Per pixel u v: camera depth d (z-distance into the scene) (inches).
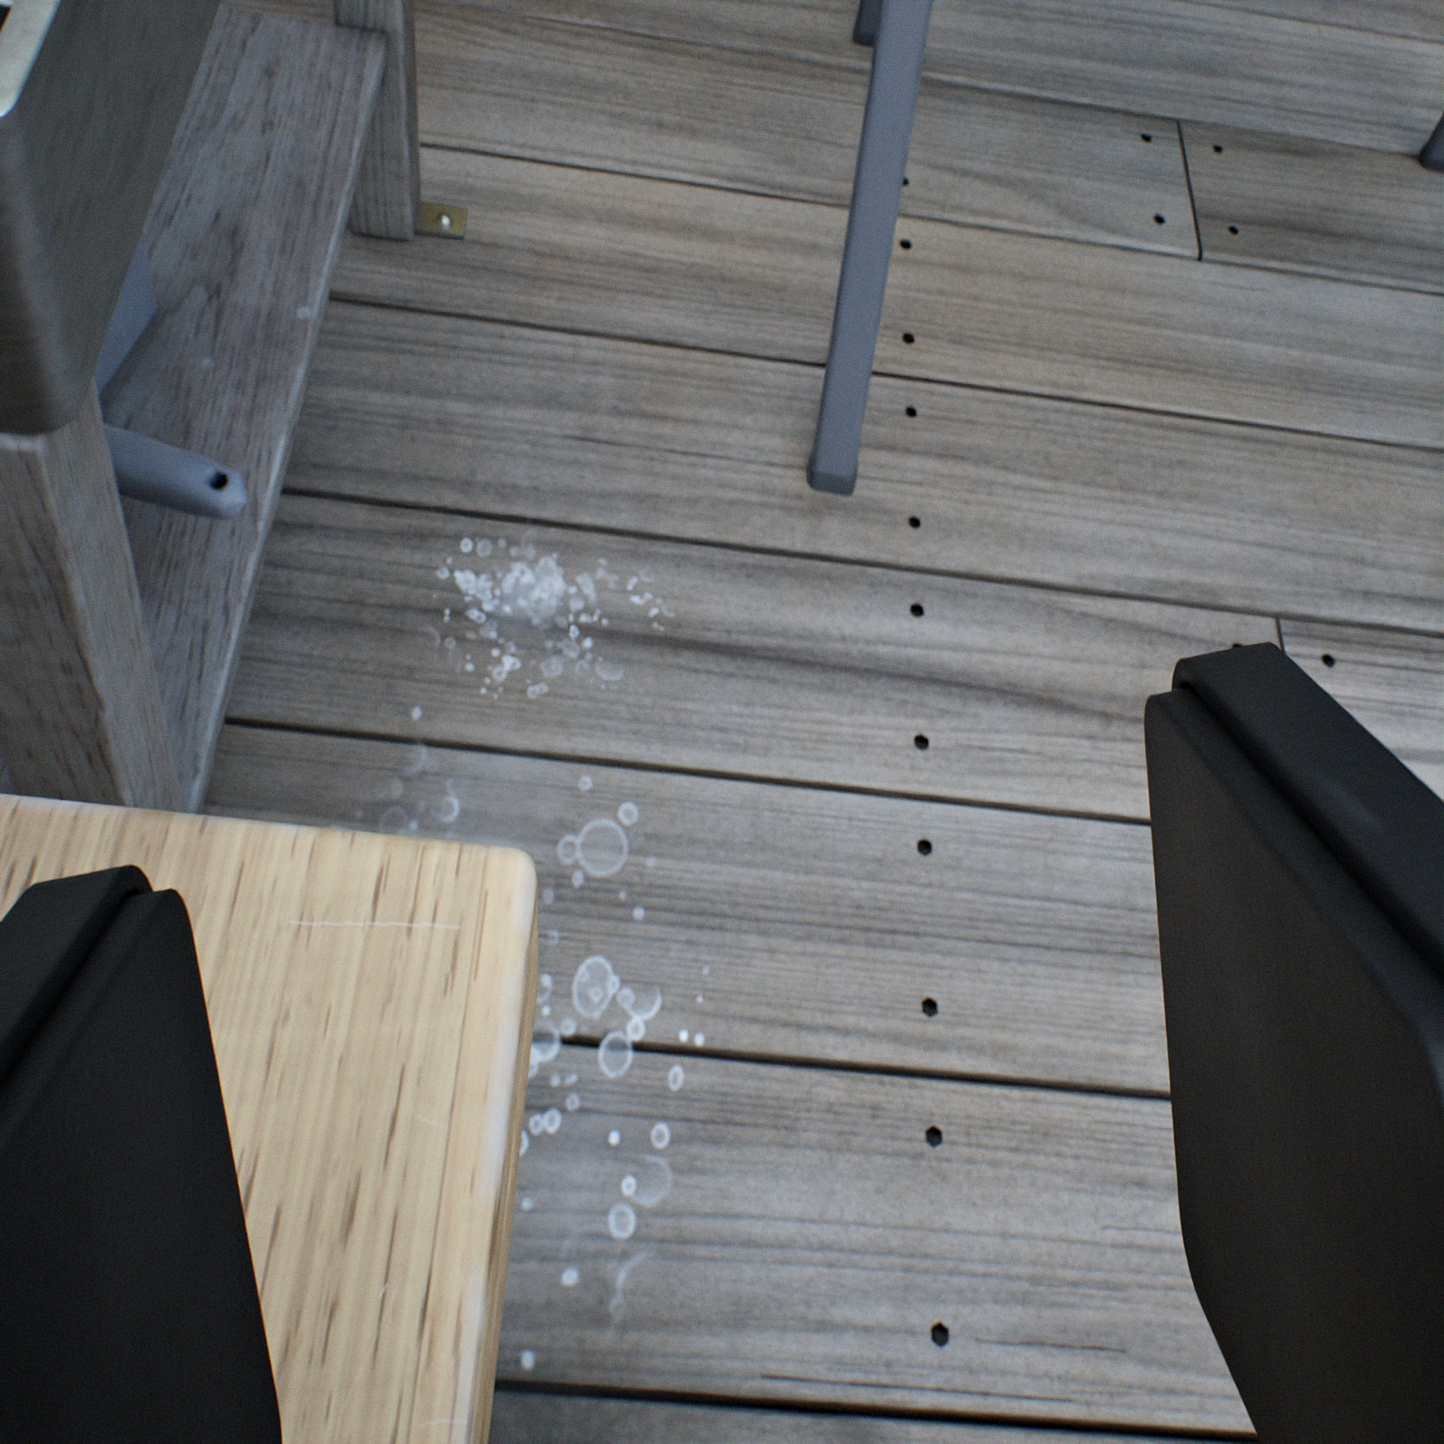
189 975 3.47
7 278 18.50
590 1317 31.79
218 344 35.87
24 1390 2.54
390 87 43.61
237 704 37.96
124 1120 3.05
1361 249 53.18
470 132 49.86
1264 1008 2.99
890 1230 33.58
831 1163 34.16
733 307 47.46
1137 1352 32.99
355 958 9.50
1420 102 58.20
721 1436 30.97
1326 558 45.55
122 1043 3.08
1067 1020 36.74
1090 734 41.11
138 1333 3.00
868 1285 32.92
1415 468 48.03
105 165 20.37
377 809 37.03
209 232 37.66
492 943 9.67
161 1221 3.17
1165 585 44.13
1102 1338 33.04
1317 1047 2.72
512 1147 9.82
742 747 39.38
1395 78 58.78
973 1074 35.91
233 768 37.05
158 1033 3.26
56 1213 2.72
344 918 9.62
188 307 36.33
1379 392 49.61
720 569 42.20
